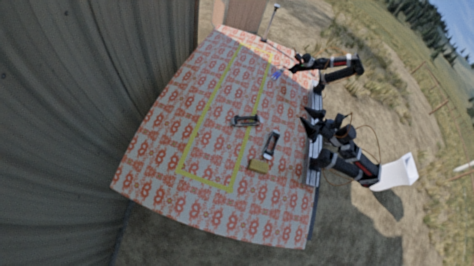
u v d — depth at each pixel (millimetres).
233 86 964
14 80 146
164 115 777
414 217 1811
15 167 169
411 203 1945
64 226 414
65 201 443
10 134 157
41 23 171
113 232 942
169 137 733
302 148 876
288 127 919
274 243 612
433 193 2129
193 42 1413
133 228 1101
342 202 1692
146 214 1202
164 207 586
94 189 670
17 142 188
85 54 425
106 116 704
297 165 821
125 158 629
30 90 217
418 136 3105
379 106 2941
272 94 1007
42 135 308
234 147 789
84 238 568
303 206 723
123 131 914
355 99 2730
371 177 574
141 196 578
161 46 988
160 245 1103
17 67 138
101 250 746
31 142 255
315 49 2947
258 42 1258
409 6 36589
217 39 1159
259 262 1220
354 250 1403
